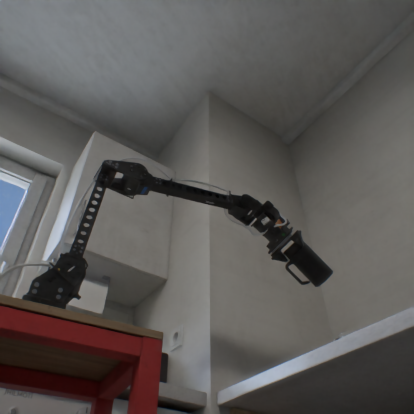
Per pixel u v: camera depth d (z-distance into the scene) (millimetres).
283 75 2220
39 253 1799
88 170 1815
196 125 2229
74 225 1597
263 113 2411
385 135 1850
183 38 2070
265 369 1330
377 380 963
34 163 2174
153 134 2541
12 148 2097
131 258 1672
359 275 1660
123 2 1941
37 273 1698
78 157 2285
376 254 1629
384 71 2034
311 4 1936
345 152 2042
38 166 2191
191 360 1308
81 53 2140
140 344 696
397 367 897
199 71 2209
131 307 1913
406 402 1091
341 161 2040
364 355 848
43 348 756
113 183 1160
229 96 2326
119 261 1626
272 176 2156
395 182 1693
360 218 1779
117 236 1695
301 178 2275
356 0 1919
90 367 828
